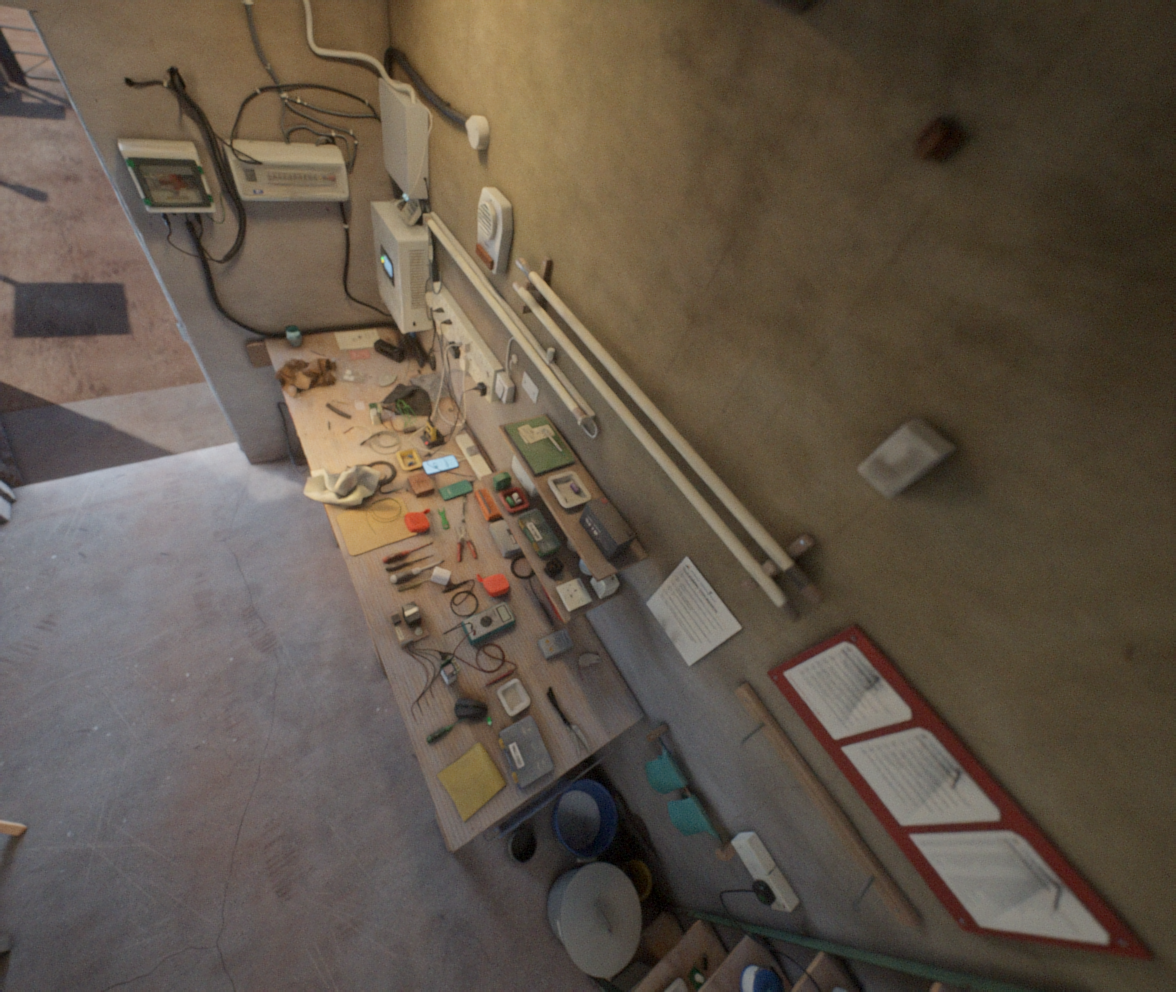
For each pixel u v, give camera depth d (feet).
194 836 5.970
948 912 2.815
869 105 1.984
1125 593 1.771
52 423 9.001
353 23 5.476
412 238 6.249
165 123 5.292
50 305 10.784
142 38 4.764
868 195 2.080
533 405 5.415
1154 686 1.779
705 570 3.749
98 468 8.659
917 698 2.533
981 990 2.661
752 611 3.449
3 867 5.444
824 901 3.727
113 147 5.223
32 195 13.064
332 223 6.927
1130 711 1.857
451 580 5.807
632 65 2.917
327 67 5.641
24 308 10.557
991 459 1.991
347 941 5.715
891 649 2.624
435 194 5.964
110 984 5.111
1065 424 1.770
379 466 6.609
